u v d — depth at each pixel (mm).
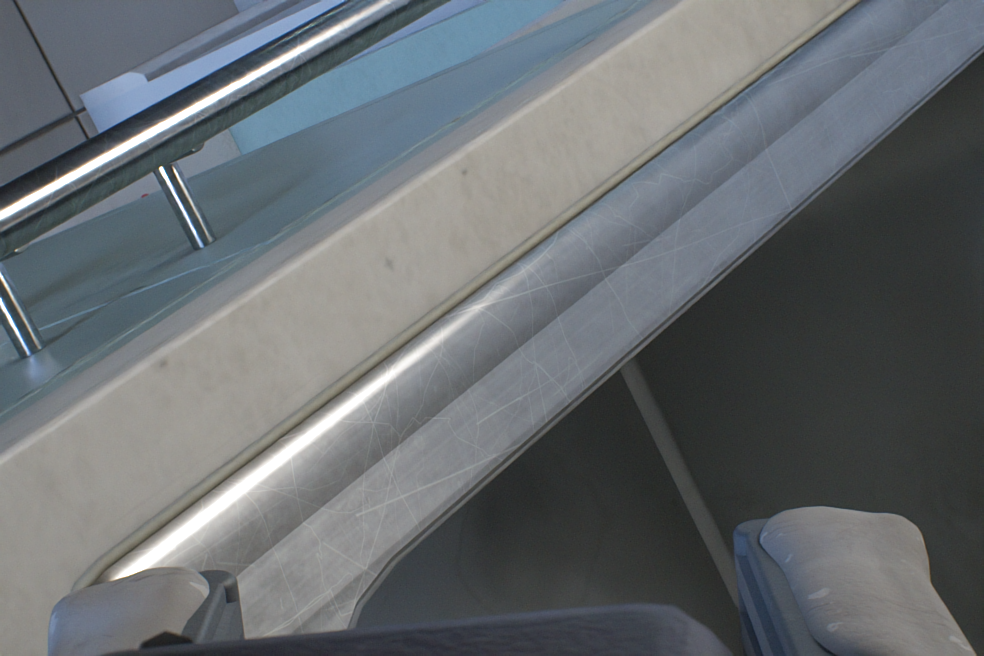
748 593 171
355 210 572
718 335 1003
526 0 1447
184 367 506
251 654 76
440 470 552
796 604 161
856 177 940
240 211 935
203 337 512
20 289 1074
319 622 513
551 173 613
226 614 176
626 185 631
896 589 162
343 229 553
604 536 992
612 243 618
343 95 1554
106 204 1524
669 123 657
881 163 932
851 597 159
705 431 1025
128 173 646
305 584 513
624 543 1000
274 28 1592
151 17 1787
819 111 711
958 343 950
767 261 977
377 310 553
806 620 158
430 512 547
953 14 785
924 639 153
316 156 1007
